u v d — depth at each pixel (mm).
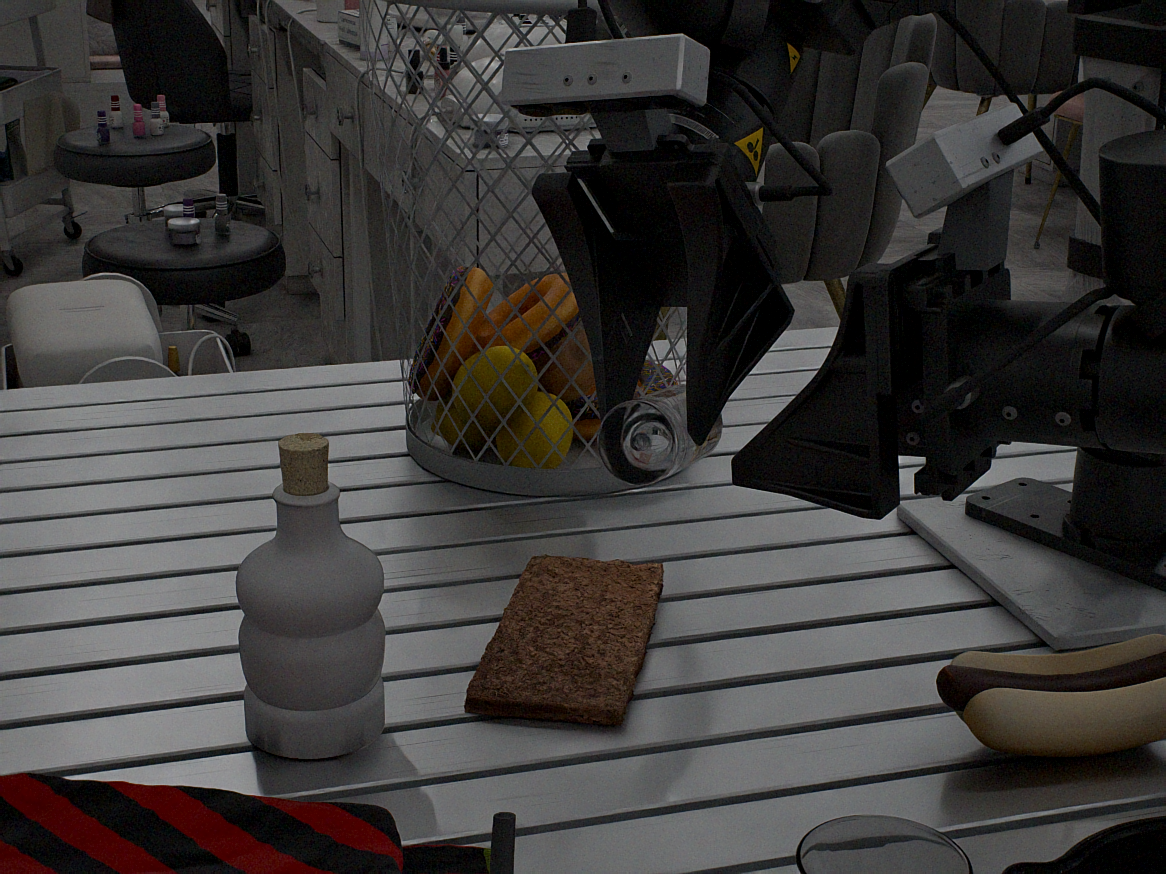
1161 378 683
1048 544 1186
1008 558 1169
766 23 866
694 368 810
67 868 845
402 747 957
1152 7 1012
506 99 796
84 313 2516
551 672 1021
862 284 708
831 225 3284
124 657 1047
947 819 900
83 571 1155
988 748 966
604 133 807
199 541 1201
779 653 1064
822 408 753
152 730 970
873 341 712
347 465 1333
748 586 1151
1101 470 1147
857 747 964
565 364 1330
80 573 1152
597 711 980
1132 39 1029
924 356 720
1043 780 936
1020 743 932
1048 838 886
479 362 1267
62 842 865
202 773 930
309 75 3803
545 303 1222
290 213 4512
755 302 826
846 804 912
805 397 748
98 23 6071
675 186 782
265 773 931
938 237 777
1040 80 5236
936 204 692
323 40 3545
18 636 1070
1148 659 969
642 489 1300
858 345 734
